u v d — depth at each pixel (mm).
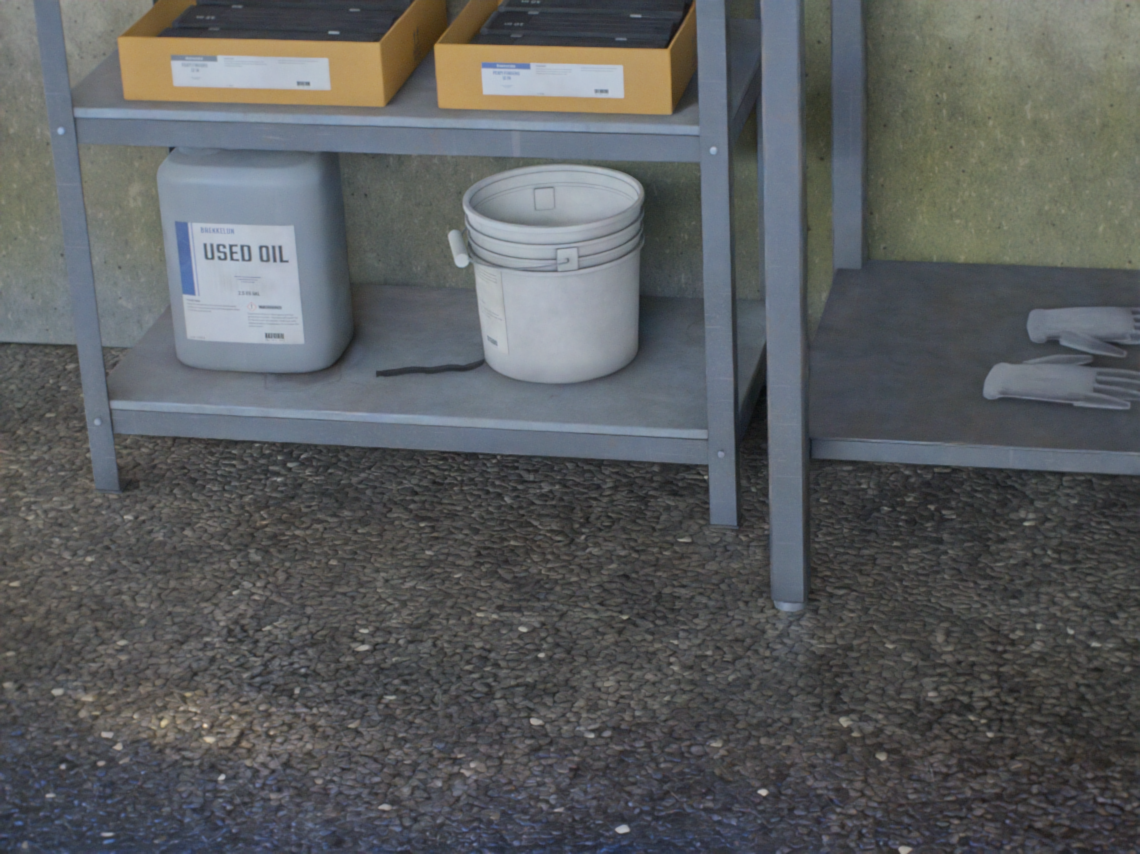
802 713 3426
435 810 3271
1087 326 3814
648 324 4138
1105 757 3310
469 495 3986
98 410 3989
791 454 3554
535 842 3204
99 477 4035
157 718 3481
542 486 4001
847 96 3976
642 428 3832
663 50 3640
